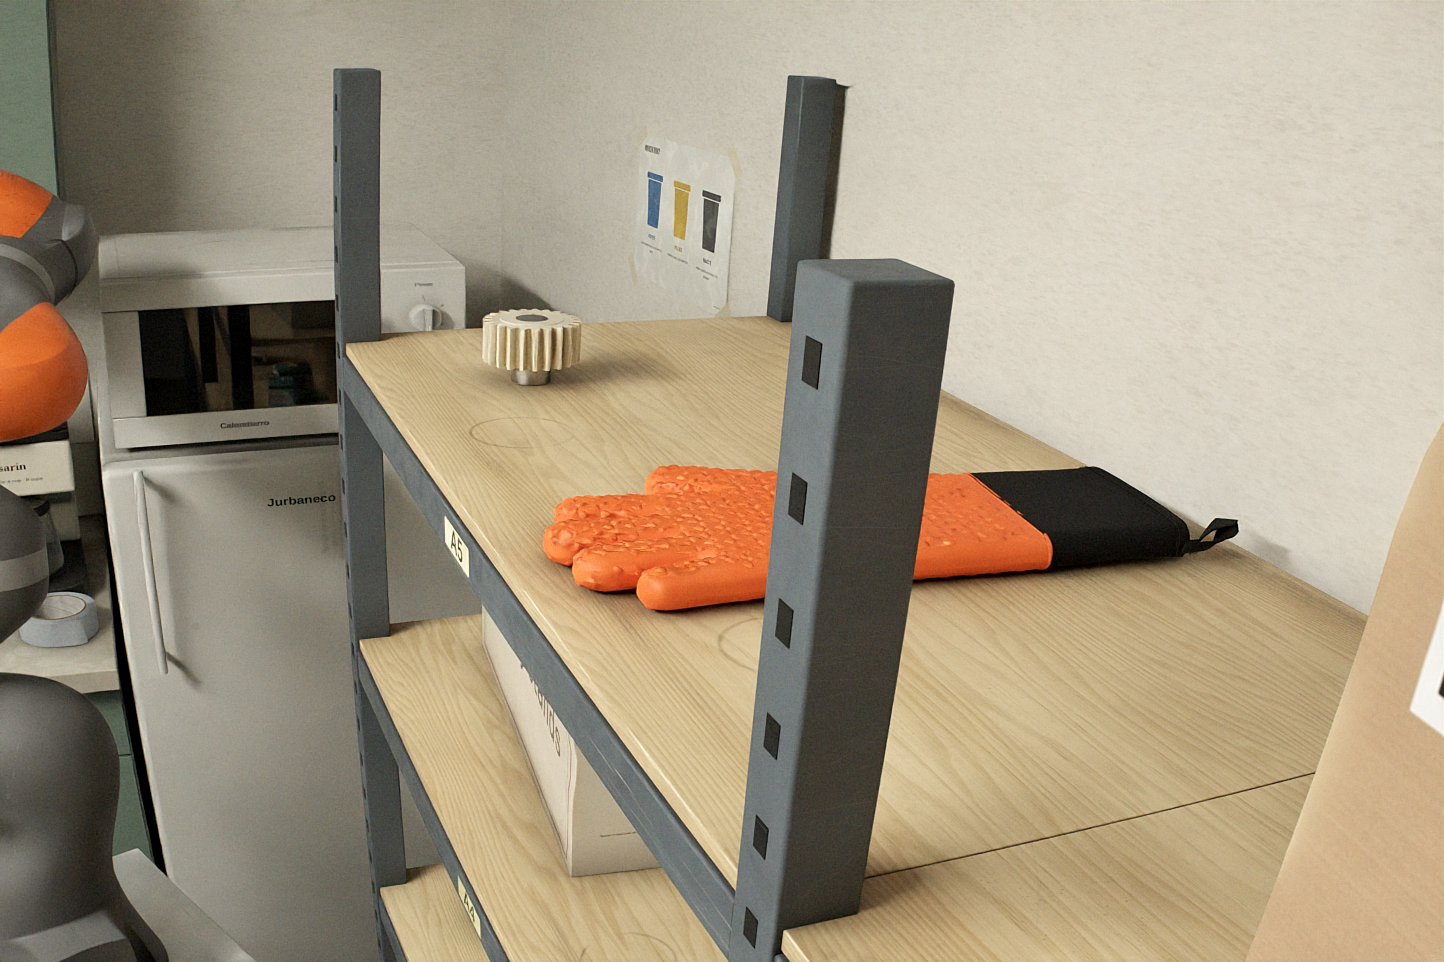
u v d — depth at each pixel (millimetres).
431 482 948
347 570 1344
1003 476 915
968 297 1176
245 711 1980
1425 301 755
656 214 1781
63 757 1278
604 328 1326
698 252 1673
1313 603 810
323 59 2199
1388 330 782
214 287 1753
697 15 1600
